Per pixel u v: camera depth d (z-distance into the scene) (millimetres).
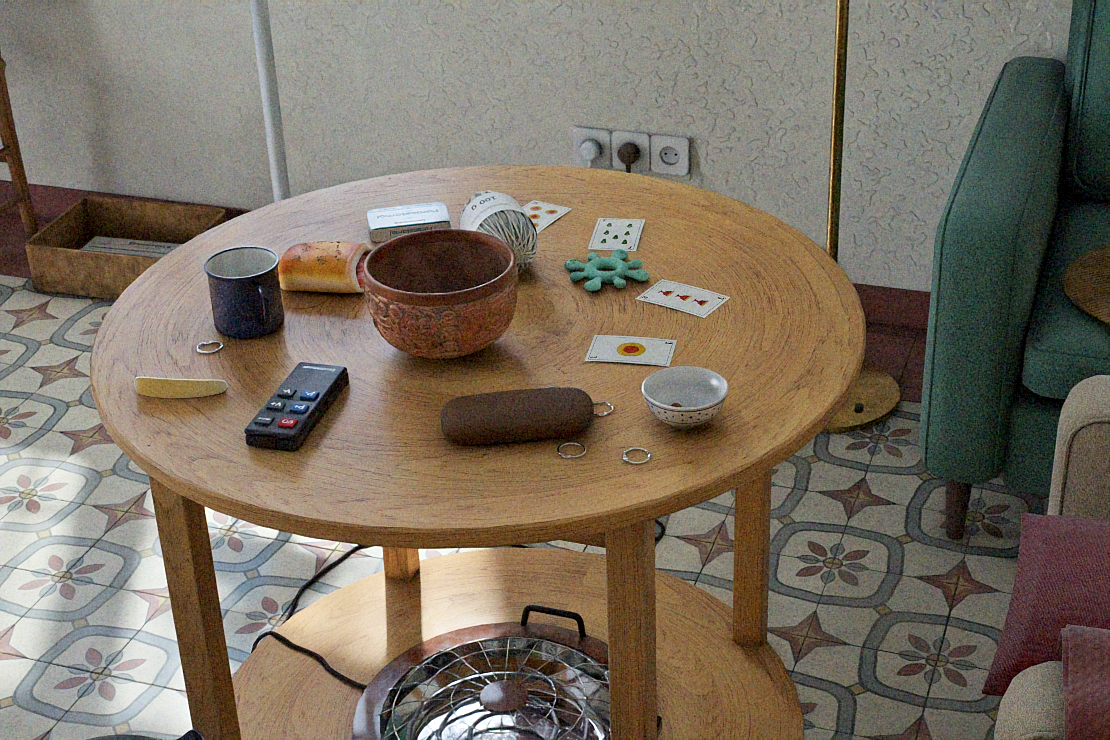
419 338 1930
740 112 3493
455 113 3710
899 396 3321
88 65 3967
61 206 4178
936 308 2687
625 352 1991
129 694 2658
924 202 3453
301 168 3906
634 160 3582
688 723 2370
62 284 3831
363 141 3819
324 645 2543
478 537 1704
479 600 2624
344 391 1940
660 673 2463
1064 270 2845
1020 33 3235
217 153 3962
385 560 2668
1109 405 2139
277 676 2486
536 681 2399
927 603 2785
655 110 3553
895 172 3444
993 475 2801
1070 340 2648
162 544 2036
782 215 3569
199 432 1875
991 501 3027
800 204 3544
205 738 2170
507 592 2639
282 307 2077
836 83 3049
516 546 2954
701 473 1772
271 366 1995
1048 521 2088
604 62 3541
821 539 2947
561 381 1943
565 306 2099
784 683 2435
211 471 1806
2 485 3180
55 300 3821
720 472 1772
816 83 3412
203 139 3957
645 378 1942
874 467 3133
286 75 3805
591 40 3528
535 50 3579
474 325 1924
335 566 2927
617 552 1819
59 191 4158
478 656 2542
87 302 3808
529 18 3550
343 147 3843
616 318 2068
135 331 2081
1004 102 3009
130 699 2648
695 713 2387
